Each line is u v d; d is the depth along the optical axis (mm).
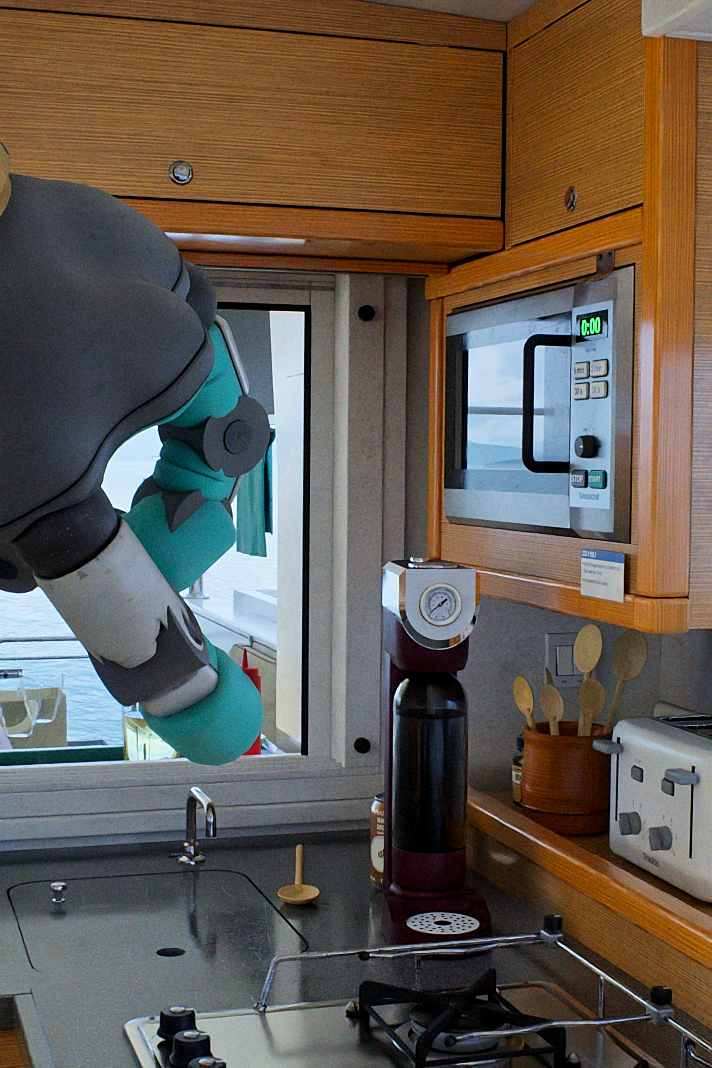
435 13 1840
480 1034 1289
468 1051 1370
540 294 1763
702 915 1505
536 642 2311
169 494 422
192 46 1758
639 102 1548
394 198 1839
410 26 1832
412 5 1823
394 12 1825
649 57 1518
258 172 1789
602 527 1619
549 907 1800
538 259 1779
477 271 1958
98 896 1886
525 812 2041
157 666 369
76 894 1893
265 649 4850
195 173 1768
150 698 379
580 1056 1366
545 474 1748
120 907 1841
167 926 1767
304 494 2250
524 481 1805
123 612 359
